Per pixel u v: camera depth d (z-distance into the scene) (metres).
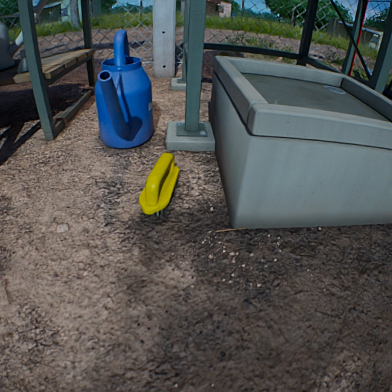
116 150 0.708
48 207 0.516
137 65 0.619
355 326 0.338
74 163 0.651
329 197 0.456
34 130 0.815
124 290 0.384
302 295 0.387
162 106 0.990
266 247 0.465
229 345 0.325
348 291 0.390
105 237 0.464
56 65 0.713
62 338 0.312
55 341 0.307
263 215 0.478
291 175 0.417
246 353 0.316
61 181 0.589
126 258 0.432
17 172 0.613
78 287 0.379
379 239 0.486
